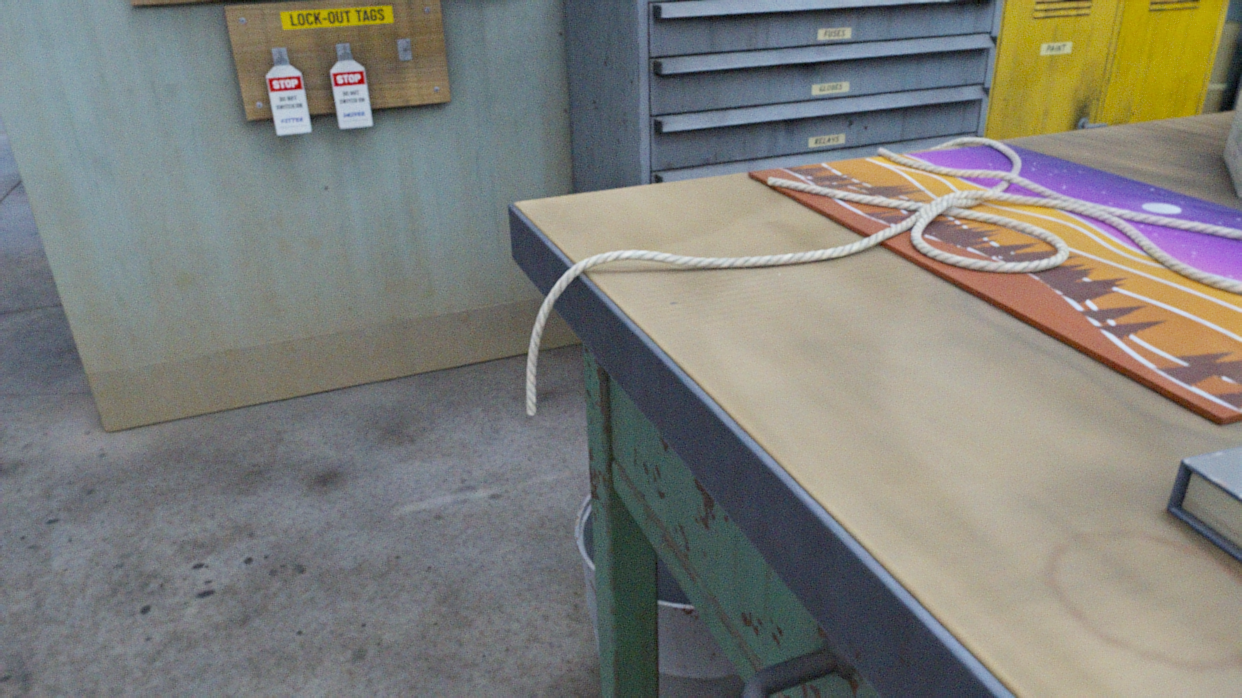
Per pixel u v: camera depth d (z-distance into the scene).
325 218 2.004
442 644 1.379
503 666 1.334
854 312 0.390
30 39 1.662
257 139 1.884
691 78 1.697
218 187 1.893
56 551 1.618
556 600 1.465
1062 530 0.245
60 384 2.254
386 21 1.850
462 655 1.357
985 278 0.414
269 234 1.972
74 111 1.737
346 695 1.289
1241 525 0.231
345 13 1.815
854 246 0.456
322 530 1.658
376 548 1.604
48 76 1.697
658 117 1.705
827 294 0.410
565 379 2.201
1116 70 2.224
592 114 1.946
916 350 0.353
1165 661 0.200
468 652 1.362
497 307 2.253
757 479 0.290
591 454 0.620
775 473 0.278
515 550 1.588
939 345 0.357
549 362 2.293
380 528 1.659
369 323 2.144
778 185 0.572
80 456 1.925
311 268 2.038
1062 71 2.159
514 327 2.294
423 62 1.911
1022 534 0.244
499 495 1.748
